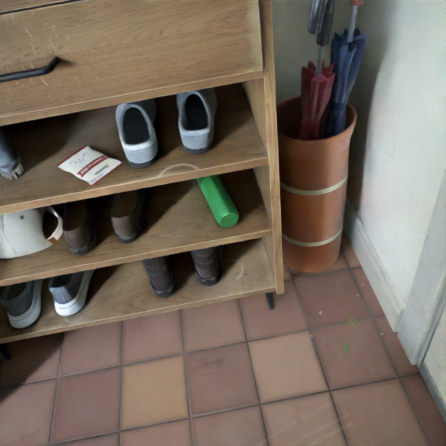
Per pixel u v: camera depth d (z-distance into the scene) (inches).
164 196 41.72
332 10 28.01
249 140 33.60
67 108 27.23
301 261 48.13
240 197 40.33
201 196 41.08
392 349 41.94
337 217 44.29
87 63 25.14
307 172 39.47
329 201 42.04
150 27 24.28
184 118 34.92
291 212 43.61
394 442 36.28
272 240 38.59
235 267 44.72
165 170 32.23
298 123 43.59
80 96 26.41
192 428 39.04
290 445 37.08
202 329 45.99
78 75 25.53
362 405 38.66
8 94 25.72
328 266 49.20
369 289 46.95
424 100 30.54
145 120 36.73
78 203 41.99
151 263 39.73
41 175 33.68
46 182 32.97
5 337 42.11
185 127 34.66
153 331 46.54
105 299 43.86
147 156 32.09
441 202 29.74
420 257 34.40
